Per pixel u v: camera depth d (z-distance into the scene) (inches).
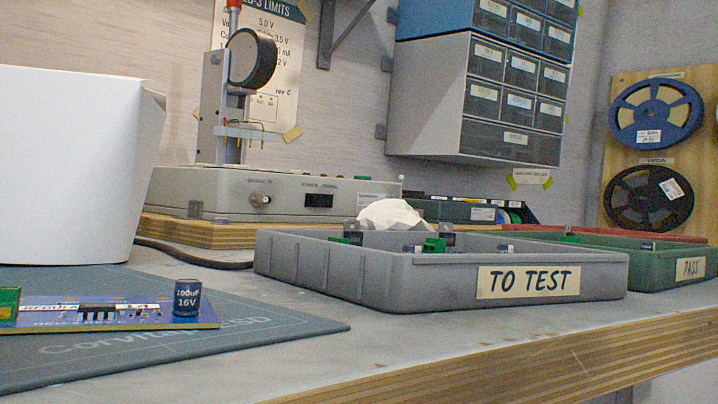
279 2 35.27
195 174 19.00
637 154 58.50
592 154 61.90
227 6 24.93
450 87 38.38
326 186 20.78
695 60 56.43
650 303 12.37
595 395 9.53
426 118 39.53
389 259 9.23
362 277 9.66
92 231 11.70
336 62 38.53
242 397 5.32
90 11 28.45
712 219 54.16
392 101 41.64
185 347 6.46
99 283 9.96
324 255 10.55
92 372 5.64
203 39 32.24
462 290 9.88
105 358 5.97
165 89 30.98
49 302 7.96
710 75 55.04
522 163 42.67
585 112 60.62
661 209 55.41
